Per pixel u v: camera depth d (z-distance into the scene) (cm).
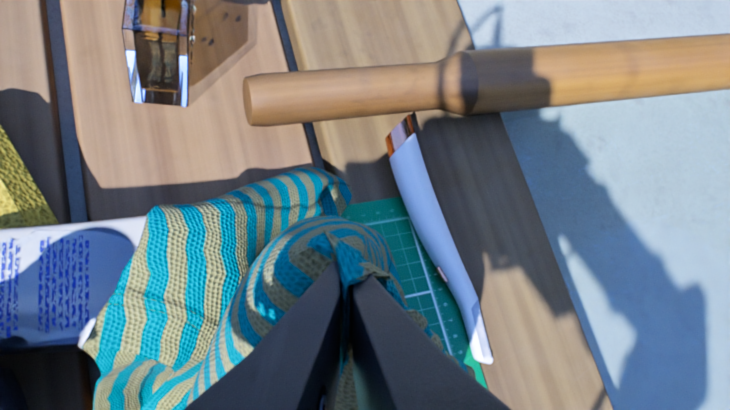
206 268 26.9
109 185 36.3
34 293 25.8
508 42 64.1
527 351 39.0
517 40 64.5
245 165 39.0
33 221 30.3
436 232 38.4
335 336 10.8
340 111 39.2
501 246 41.5
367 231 29.7
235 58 41.9
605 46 45.4
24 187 31.2
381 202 40.1
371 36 45.6
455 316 38.3
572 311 40.9
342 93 38.6
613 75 44.9
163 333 25.5
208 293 26.7
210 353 20.4
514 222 42.5
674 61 46.6
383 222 39.6
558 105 45.7
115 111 38.2
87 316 26.1
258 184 33.2
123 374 28.5
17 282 25.7
